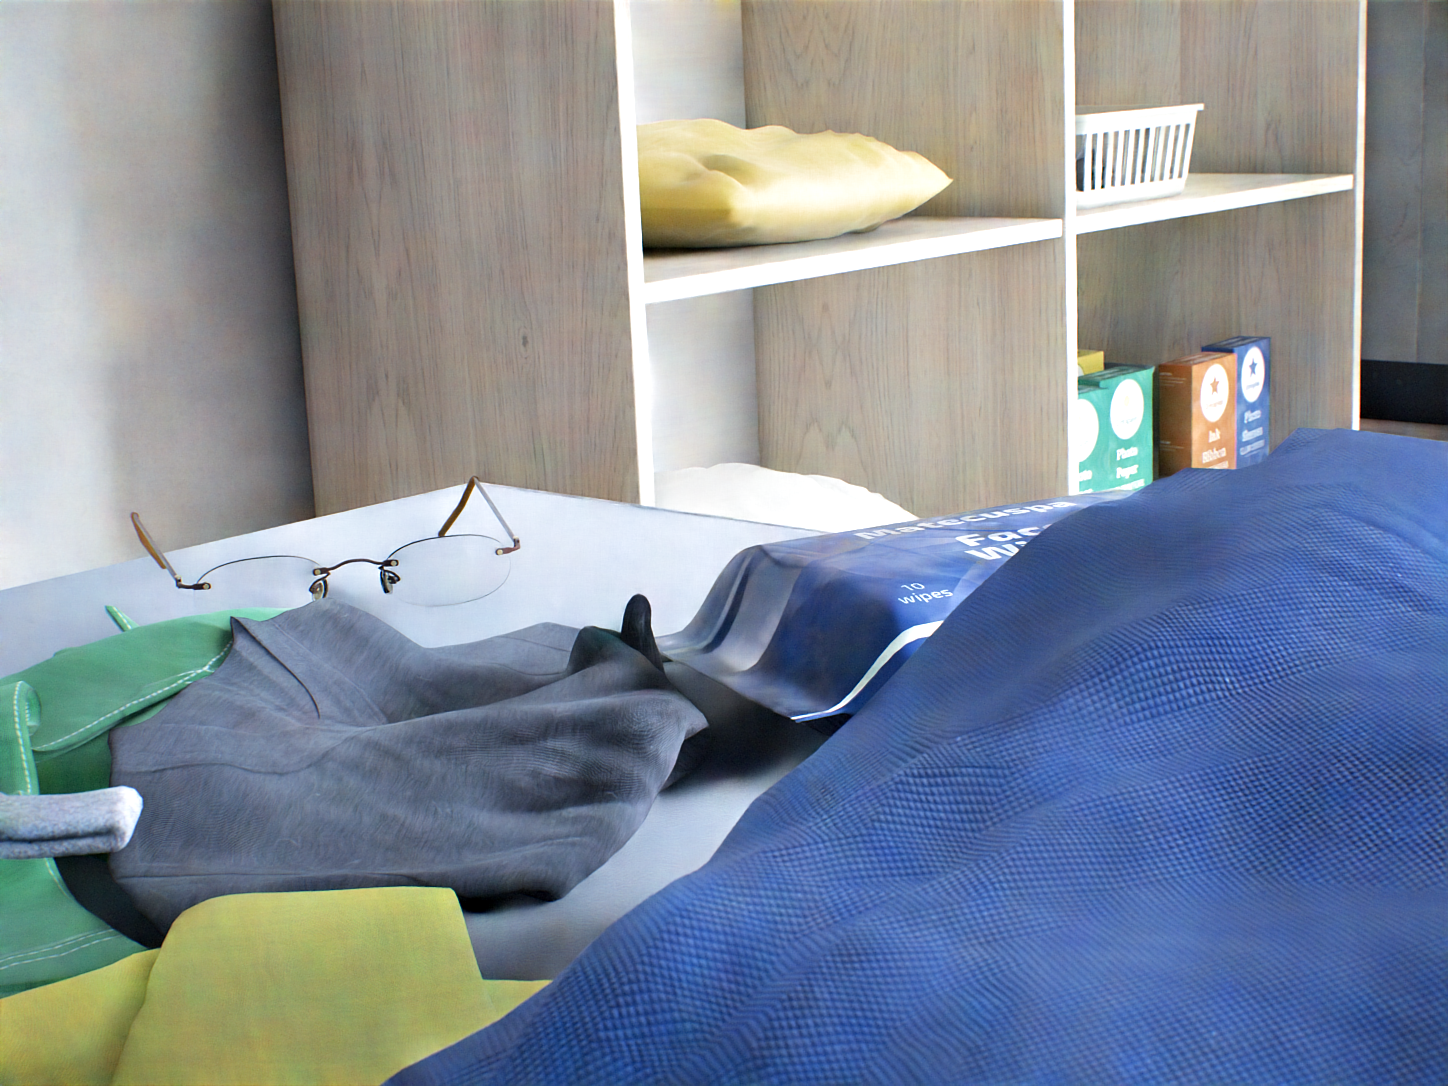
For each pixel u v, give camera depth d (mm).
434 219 1959
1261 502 368
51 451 1939
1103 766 307
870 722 363
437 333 1986
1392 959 253
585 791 601
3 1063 441
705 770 655
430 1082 278
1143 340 2988
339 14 1991
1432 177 3603
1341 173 2755
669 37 2430
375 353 2049
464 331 1961
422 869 561
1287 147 2796
